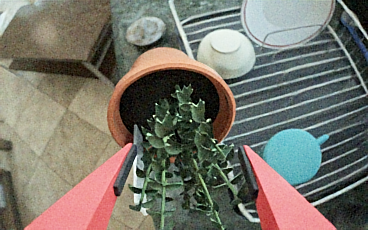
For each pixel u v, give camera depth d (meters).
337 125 0.382
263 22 0.368
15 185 1.454
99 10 1.207
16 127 1.605
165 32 0.504
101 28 1.152
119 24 0.536
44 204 1.372
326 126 0.386
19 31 1.341
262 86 0.429
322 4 0.331
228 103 0.148
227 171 0.097
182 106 0.106
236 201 0.083
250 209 0.348
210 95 0.156
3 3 2.484
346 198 0.342
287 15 0.362
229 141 0.409
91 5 1.239
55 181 1.409
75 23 1.211
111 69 1.389
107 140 1.433
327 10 0.339
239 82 0.413
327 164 0.366
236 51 0.381
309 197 0.340
